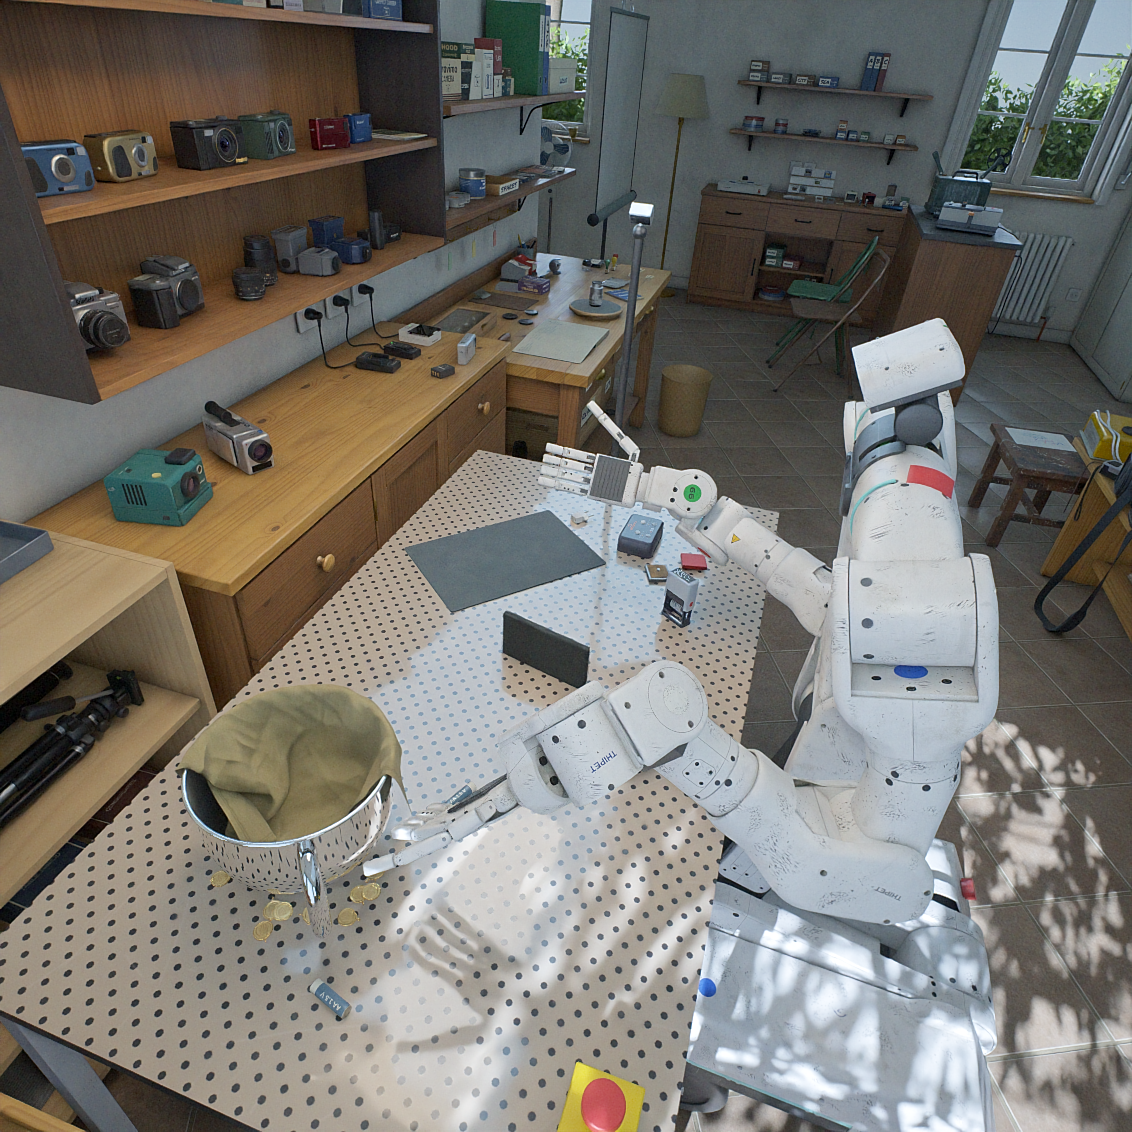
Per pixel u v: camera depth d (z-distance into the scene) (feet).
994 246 12.809
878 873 2.338
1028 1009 5.175
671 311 18.589
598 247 20.526
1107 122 16.354
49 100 3.960
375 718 2.894
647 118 18.505
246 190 5.496
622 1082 2.268
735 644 4.266
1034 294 17.766
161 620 4.146
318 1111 2.306
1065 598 9.326
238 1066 2.392
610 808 3.292
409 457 5.875
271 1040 2.459
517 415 10.066
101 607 3.600
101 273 4.486
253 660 4.499
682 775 2.415
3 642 3.362
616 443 5.479
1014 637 8.610
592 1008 2.603
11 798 3.818
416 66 6.295
